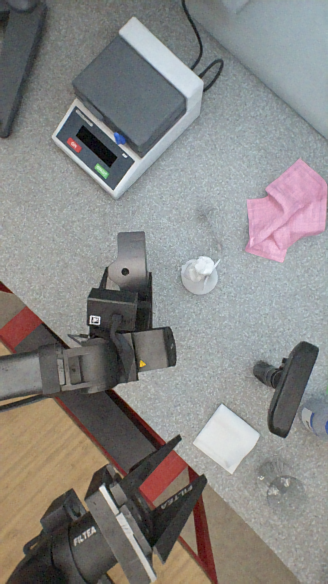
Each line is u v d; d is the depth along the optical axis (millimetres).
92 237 886
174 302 872
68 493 532
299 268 881
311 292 876
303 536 825
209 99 921
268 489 833
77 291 873
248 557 1677
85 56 930
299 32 755
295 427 846
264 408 849
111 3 942
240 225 891
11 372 488
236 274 879
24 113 915
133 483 423
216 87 924
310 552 822
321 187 877
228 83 925
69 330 864
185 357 860
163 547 415
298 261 883
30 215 890
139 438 1479
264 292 875
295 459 839
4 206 892
